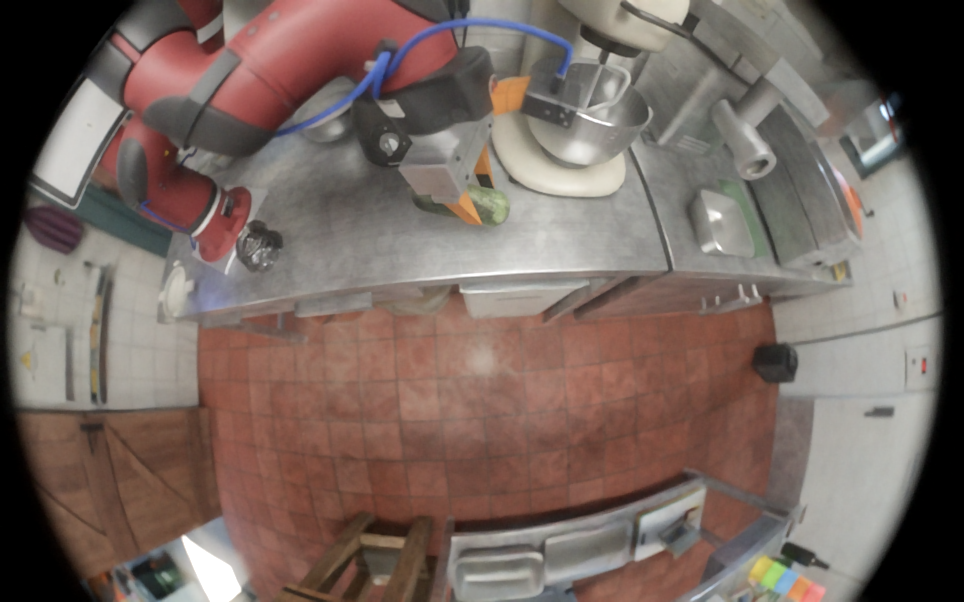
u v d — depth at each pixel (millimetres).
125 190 125
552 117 161
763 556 301
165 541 479
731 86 213
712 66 199
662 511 915
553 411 1250
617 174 428
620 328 1307
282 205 459
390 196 455
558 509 1172
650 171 470
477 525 1163
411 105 163
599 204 453
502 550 932
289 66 81
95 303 378
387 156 422
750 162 259
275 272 436
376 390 1265
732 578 306
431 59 129
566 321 1313
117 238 499
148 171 150
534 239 441
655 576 1057
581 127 286
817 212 246
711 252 419
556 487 1191
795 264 392
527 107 159
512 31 370
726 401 1236
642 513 951
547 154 425
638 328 1308
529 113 164
